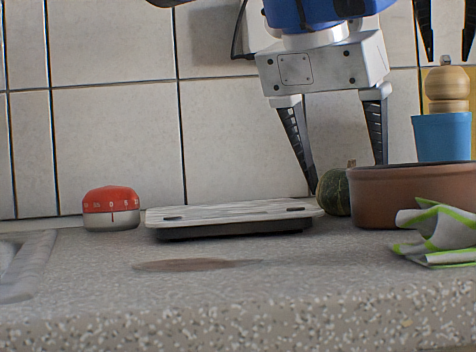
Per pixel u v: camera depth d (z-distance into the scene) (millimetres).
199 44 1093
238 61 1100
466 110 1047
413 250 590
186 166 1093
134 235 909
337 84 897
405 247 599
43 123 1066
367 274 548
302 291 504
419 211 618
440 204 605
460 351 544
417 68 1139
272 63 924
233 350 482
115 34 1077
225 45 1098
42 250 778
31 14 1061
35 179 1066
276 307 486
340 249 682
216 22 1096
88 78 1073
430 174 769
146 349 475
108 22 1076
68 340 468
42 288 579
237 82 1101
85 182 1075
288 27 880
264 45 1066
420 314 498
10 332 464
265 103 1106
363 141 1126
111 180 1079
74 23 1070
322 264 607
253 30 1064
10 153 1064
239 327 482
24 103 1062
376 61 893
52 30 1066
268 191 1109
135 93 1082
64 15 1068
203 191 1096
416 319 497
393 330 495
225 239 813
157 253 738
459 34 1144
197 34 1092
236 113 1101
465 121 932
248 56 966
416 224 633
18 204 1063
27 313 487
